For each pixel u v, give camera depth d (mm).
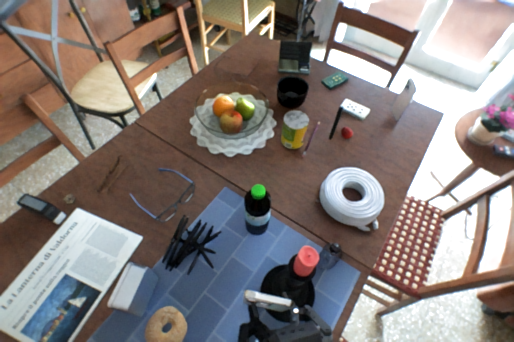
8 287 680
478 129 1201
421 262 1051
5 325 631
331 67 1171
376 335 1321
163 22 1218
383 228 790
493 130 1157
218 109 932
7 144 1857
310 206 821
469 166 1437
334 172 822
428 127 1003
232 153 916
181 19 1259
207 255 732
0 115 880
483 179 1815
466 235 1595
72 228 757
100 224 765
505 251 753
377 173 890
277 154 919
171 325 644
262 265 723
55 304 657
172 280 697
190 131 962
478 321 1365
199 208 807
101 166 875
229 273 710
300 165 898
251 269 716
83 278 689
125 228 769
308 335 274
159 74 2278
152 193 829
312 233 780
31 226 764
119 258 718
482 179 1815
